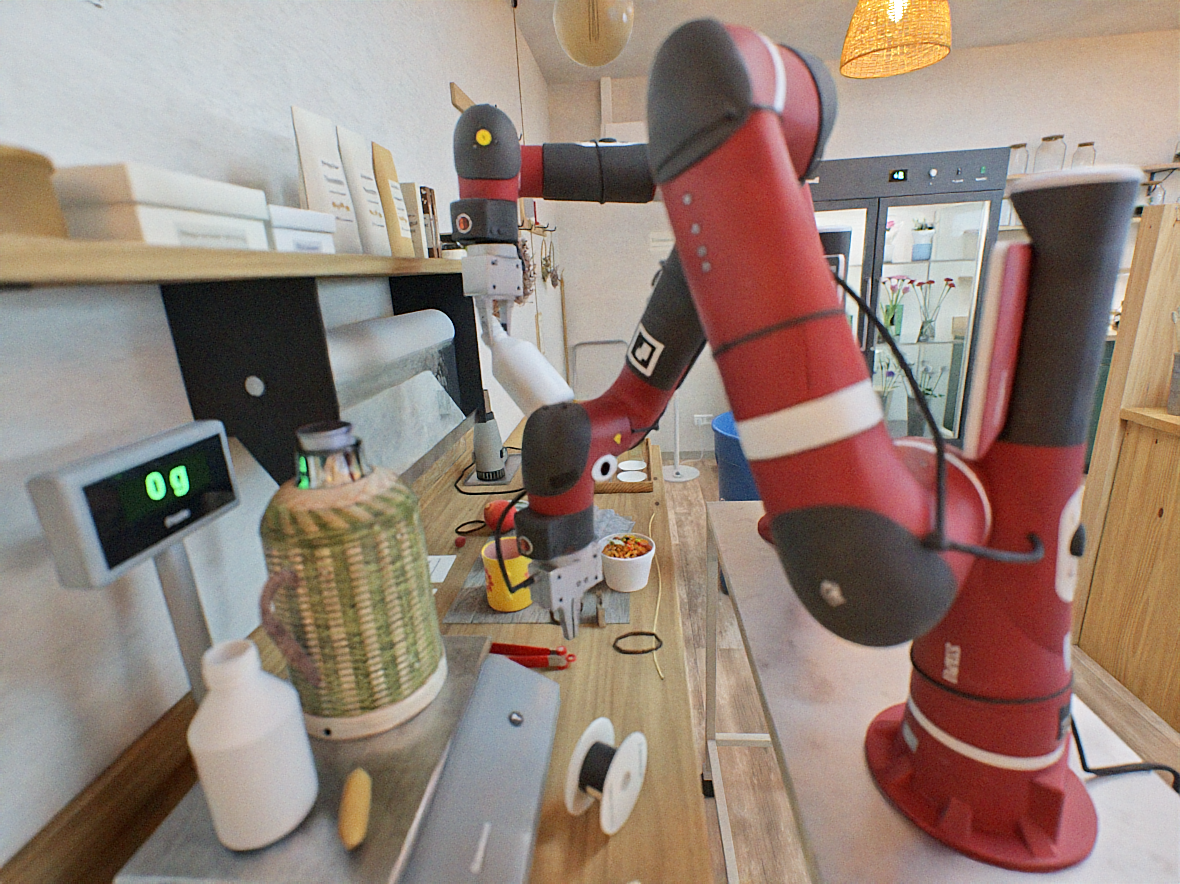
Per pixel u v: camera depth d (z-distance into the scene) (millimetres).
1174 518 1754
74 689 572
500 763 596
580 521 705
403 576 582
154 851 480
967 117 3674
